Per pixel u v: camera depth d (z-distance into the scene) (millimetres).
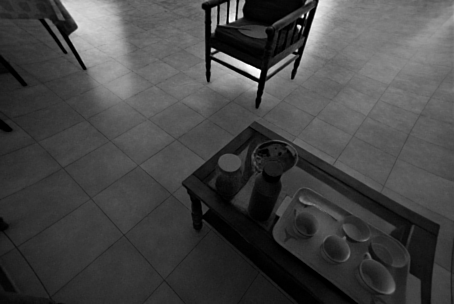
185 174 1439
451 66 2459
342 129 1796
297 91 2095
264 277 1091
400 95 2139
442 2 3508
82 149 1522
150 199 1316
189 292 1035
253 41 1656
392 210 860
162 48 2464
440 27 3041
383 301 672
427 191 1468
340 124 1833
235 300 1026
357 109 1972
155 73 2149
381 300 673
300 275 698
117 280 1051
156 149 1558
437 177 1545
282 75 2257
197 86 2058
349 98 2069
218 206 827
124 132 1642
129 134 1632
